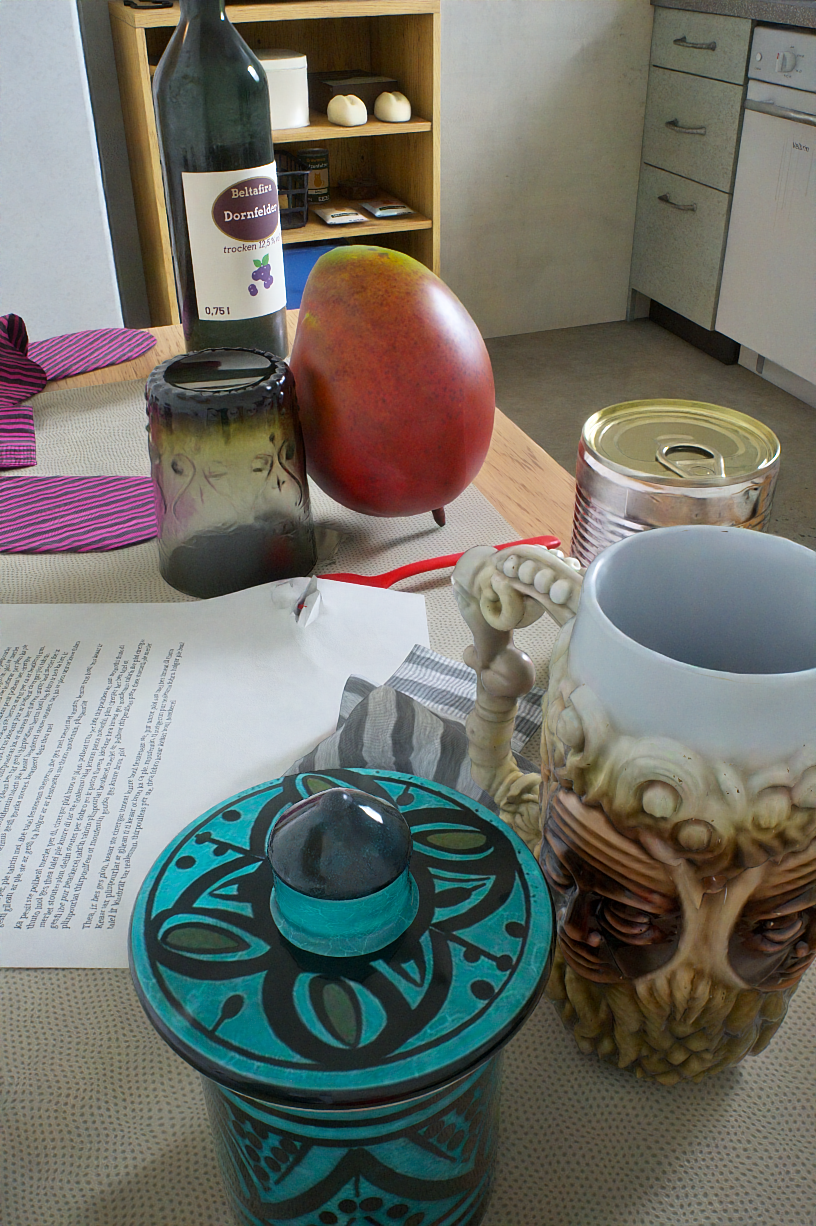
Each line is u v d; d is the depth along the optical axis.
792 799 0.231
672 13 2.606
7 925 0.350
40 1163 0.283
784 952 0.260
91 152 1.831
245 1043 0.198
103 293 1.961
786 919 0.253
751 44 2.373
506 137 2.725
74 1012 0.323
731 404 2.596
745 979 0.266
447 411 0.503
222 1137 0.239
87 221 1.887
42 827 0.388
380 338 0.495
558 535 0.563
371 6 2.052
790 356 2.472
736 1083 0.300
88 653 0.478
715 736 0.227
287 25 2.390
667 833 0.239
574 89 2.718
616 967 0.270
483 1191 0.260
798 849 0.238
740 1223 0.267
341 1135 0.213
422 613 0.498
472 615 0.314
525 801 0.335
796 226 2.361
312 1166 0.221
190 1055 0.199
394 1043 0.198
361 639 0.478
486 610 0.308
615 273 3.035
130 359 0.790
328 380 0.499
